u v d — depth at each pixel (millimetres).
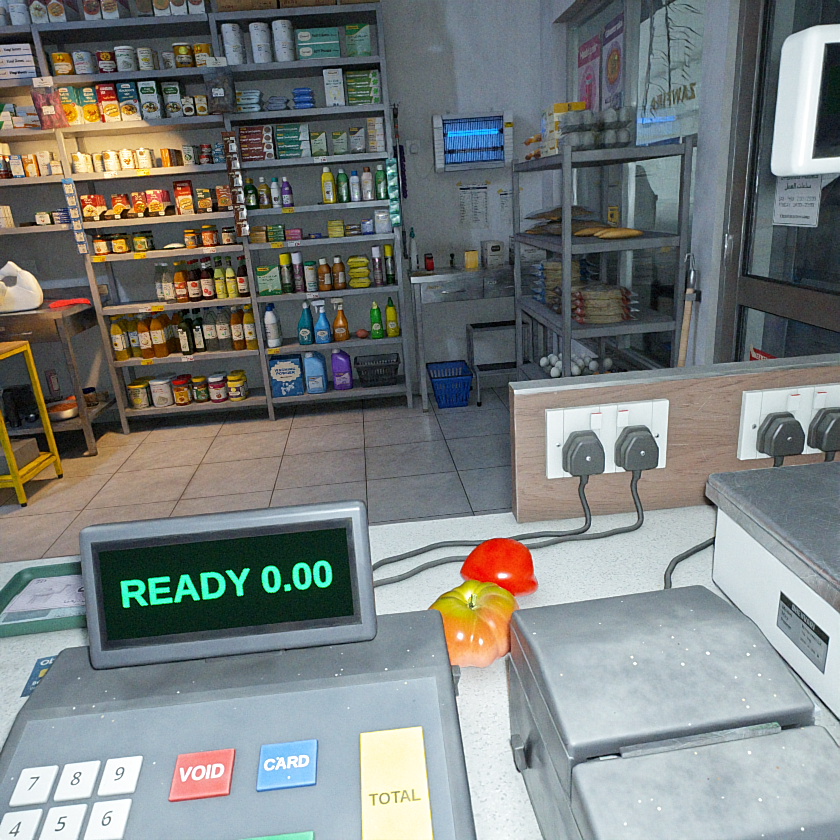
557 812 371
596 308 2431
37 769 409
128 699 450
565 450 773
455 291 3885
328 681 454
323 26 3772
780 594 528
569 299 2331
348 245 4204
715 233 2136
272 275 3935
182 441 3956
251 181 3813
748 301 2025
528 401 770
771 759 330
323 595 459
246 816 383
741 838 301
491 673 571
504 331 4456
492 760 484
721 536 617
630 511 827
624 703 354
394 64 3896
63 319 3578
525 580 646
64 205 4007
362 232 4185
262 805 388
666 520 803
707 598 432
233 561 455
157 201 3756
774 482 587
